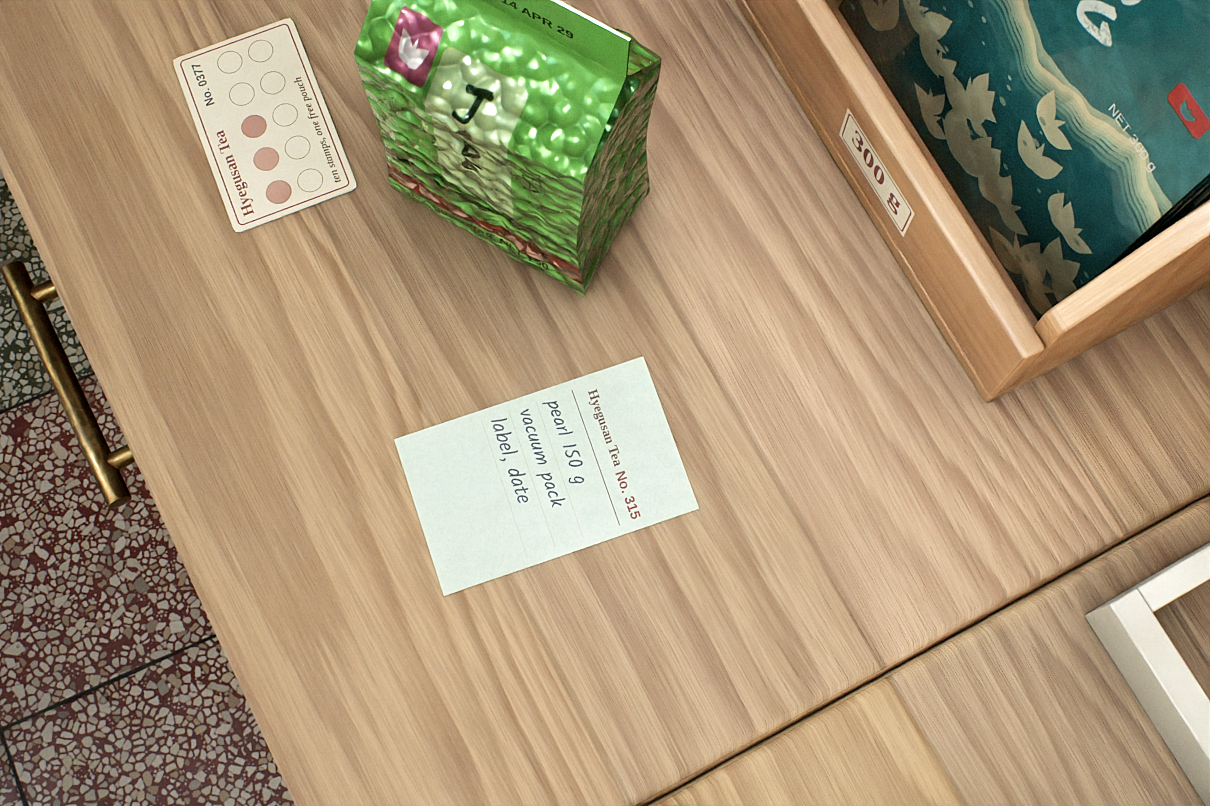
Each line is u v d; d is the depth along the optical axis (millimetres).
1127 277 522
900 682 583
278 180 637
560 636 588
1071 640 587
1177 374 614
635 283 626
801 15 593
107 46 655
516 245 607
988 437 608
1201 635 587
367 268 628
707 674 584
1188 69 487
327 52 654
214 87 649
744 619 590
